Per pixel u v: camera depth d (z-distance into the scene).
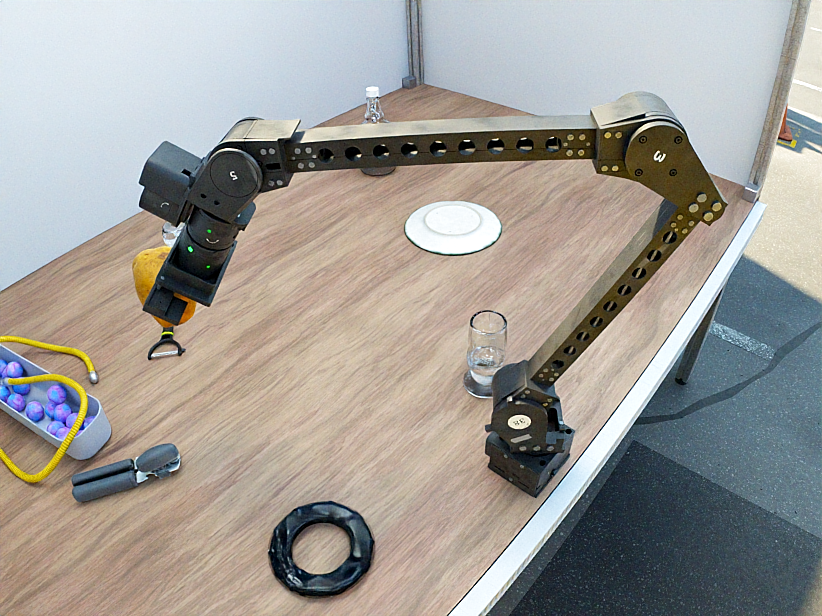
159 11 1.301
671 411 1.854
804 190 2.913
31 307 1.227
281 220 1.435
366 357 1.069
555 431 0.833
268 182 0.564
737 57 1.315
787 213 2.736
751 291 2.288
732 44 1.306
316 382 1.028
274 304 1.194
